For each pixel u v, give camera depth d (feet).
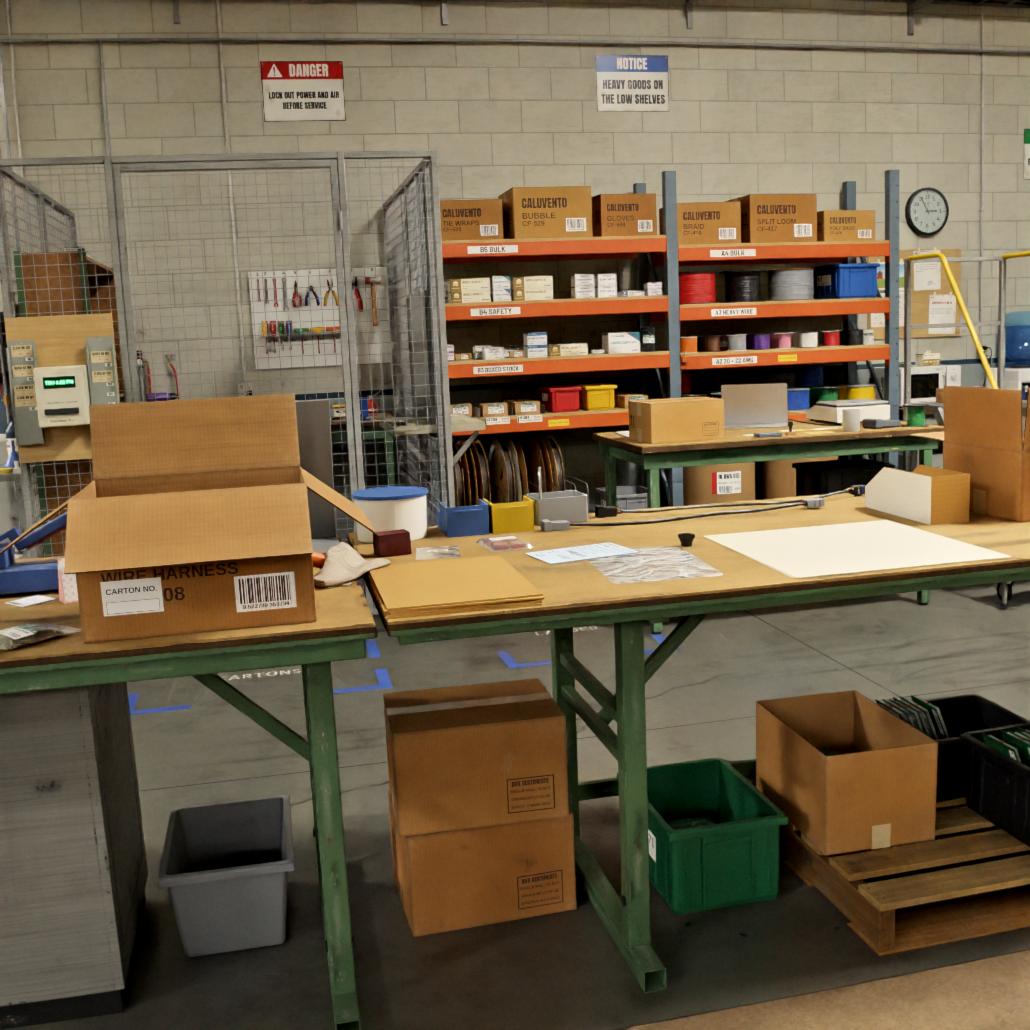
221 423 7.236
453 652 16.105
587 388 22.361
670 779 9.756
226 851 9.348
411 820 8.345
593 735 12.561
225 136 22.035
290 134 22.351
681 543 8.239
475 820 8.438
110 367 15.691
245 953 8.327
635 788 7.705
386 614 6.507
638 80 23.701
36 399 15.181
